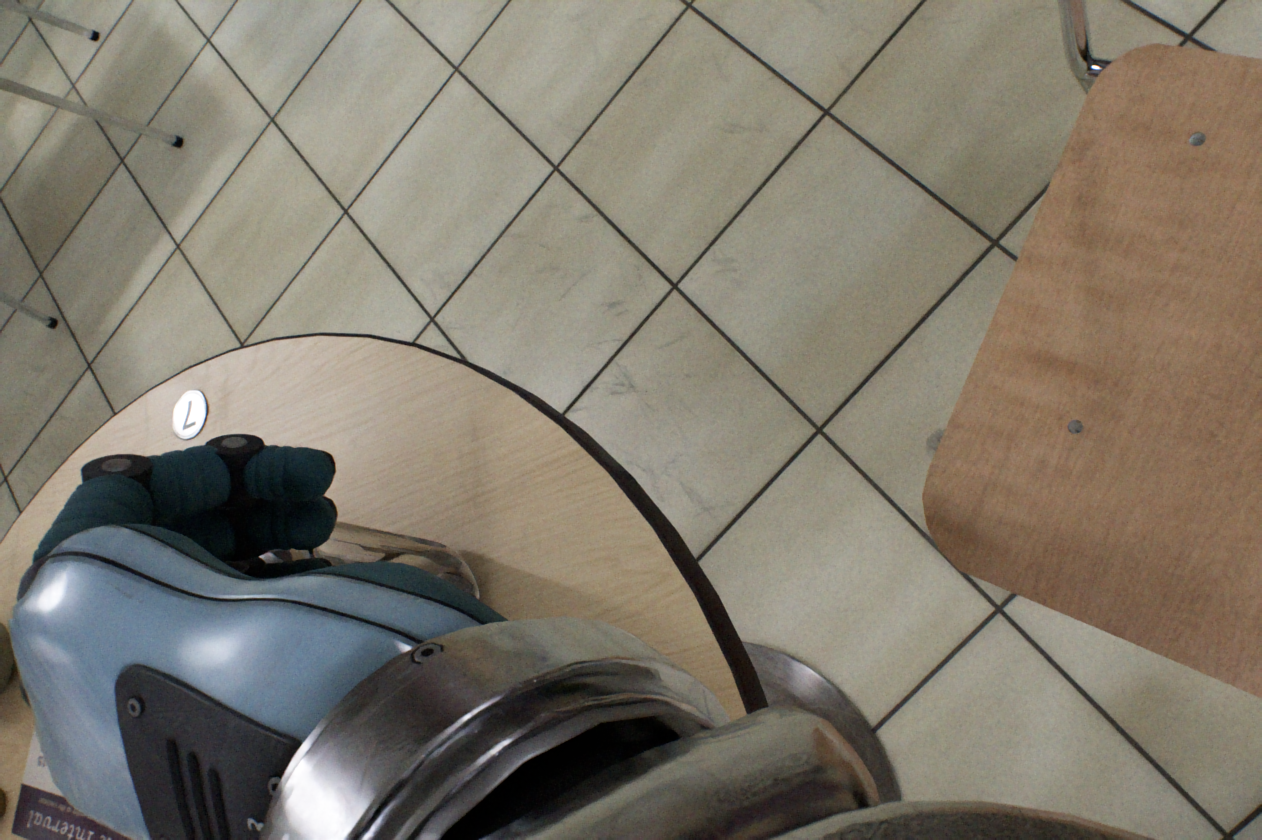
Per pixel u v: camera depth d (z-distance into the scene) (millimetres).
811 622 1328
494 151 1740
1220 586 727
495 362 1652
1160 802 1111
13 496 2189
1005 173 1323
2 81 1890
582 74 1683
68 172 2329
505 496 665
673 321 1512
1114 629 769
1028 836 99
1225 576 727
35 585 174
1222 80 791
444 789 115
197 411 818
